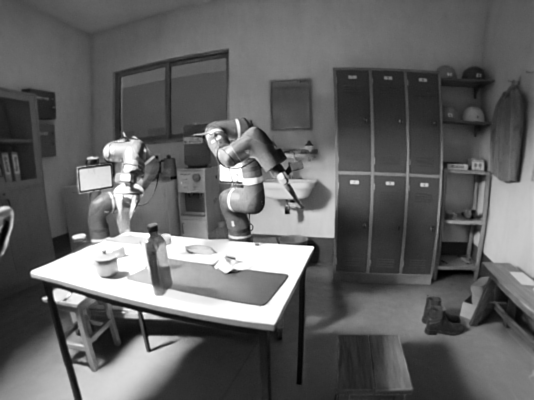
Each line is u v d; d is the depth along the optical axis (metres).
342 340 1.167
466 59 2.470
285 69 2.975
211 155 3.360
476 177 2.624
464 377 1.394
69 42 3.212
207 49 3.138
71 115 3.387
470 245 2.756
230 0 2.956
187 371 1.609
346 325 2.071
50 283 1.074
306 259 1.244
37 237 2.599
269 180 3.097
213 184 3.235
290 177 3.083
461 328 1.771
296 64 2.936
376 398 0.899
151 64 3.400
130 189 1.246
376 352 1.064
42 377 1.449
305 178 3.134
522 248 1.797
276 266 1.181
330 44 2.805
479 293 1.859
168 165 3.234
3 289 2.288
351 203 2.619
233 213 1.895
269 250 1.362
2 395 1.361
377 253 2.637
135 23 3.299
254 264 1.205
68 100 3.309
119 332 1.948
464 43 2.446
